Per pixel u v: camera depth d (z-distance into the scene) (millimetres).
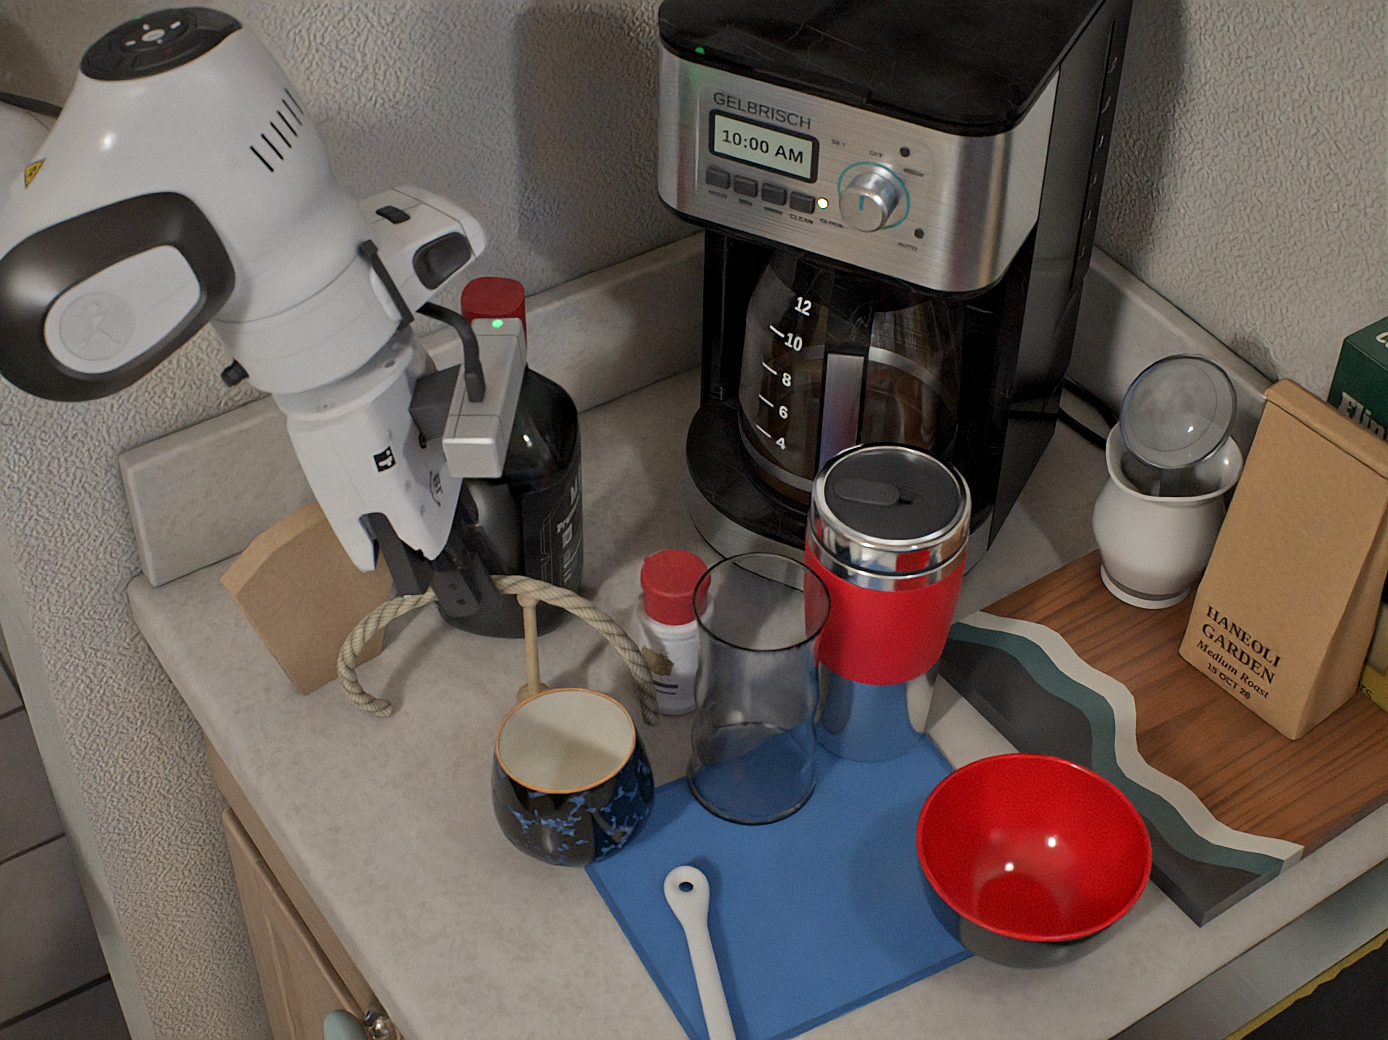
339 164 1188
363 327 965
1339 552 1109
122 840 1422
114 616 1296
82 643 1293
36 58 1036
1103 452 1383
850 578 1078
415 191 1024
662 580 1153
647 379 1416
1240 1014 1053
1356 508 1091
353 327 961
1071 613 1256
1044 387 1301
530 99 1239
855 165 1056
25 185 885
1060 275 1235
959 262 1070
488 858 1134
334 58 1142
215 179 892
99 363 895
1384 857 1141
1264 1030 1044
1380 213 1156
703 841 1142
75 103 882
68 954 2164
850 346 1122
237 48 884
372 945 1092
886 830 1150
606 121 1284
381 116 1185
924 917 1107
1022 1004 1070
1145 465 1217
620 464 1366
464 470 1000
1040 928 1090
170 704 1370
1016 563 1306
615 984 1076
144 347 901
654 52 1272
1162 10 1245
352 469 1002
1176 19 1237
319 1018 1445
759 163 1083
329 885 1120
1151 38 1263
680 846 1139
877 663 1118
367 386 992
